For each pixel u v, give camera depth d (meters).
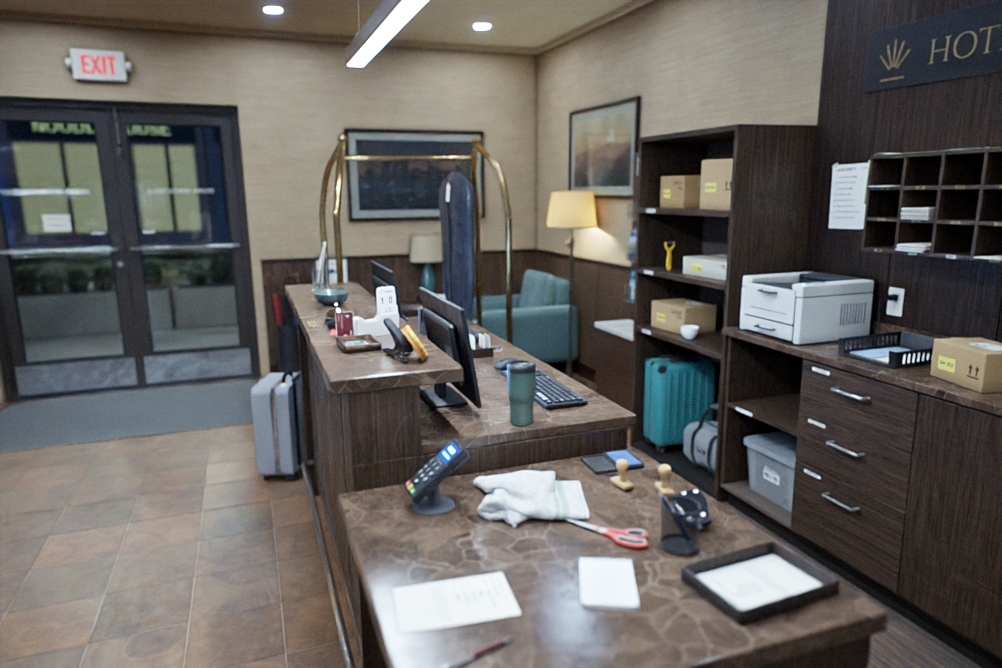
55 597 2.760
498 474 1.877
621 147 4.921
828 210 3.228
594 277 5.469
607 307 5.309
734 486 3.404
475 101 6.067
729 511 1.655
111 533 3.259
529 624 1.235
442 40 5.770
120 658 2.395
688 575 1.346
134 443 4.406
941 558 2.335
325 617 2.596
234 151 5.548
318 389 3.002
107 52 5.040
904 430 2.422
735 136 3.141
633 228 4.797
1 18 4.843
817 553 2.947
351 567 2.306
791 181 3.277
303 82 5.563
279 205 5.672
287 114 5.566
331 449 2.629
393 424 1.788
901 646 2.418
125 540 3.191
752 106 3.673
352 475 1.782
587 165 5.420
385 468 1.803
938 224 2.457
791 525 2.976
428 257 5.944
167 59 5.216
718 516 1.630
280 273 5.767
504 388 2.327
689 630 1.216
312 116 5.633
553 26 5.310
